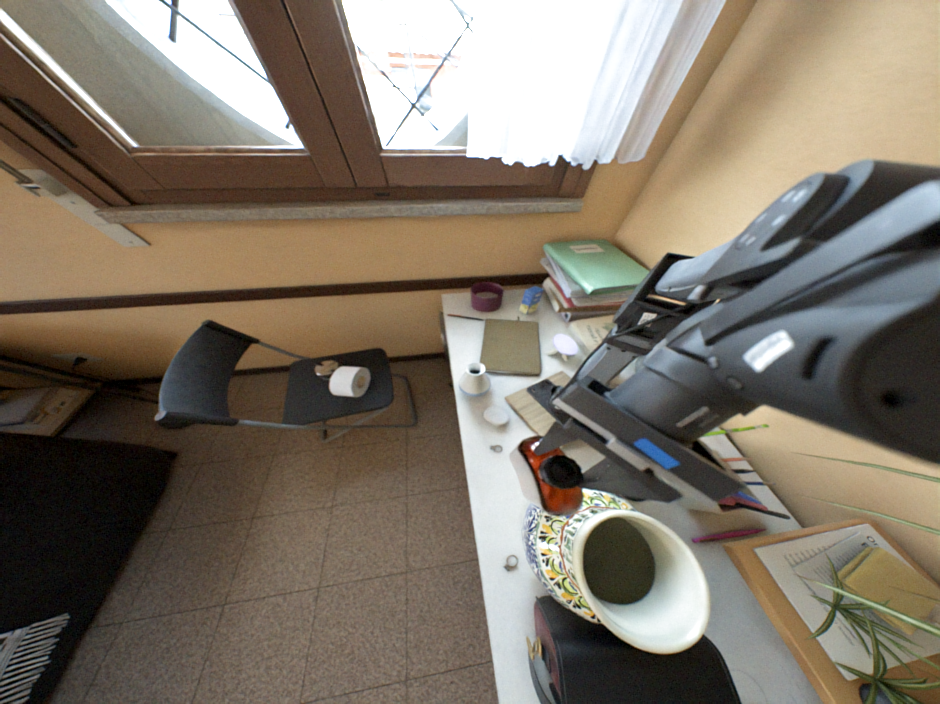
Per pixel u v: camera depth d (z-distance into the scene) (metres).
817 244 0.091
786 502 0.518
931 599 0.202
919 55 0.313
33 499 0.731
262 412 1.336
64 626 0.752
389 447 1.236
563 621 0.342
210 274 0.825
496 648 0.376
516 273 1.002
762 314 0.095
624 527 0.436
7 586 0.671
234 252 0.764
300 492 1.099
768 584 0.345
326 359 1.059
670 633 0.247
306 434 1.266
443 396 1.431
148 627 0.832
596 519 0.297
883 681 0.245
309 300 0.993
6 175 0.534
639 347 0.367
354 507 1.069
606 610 0.262
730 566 0.446
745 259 0.121
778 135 0.447
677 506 0.504
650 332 0.354
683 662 0.291
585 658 0.291
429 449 1.235
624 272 0.726
